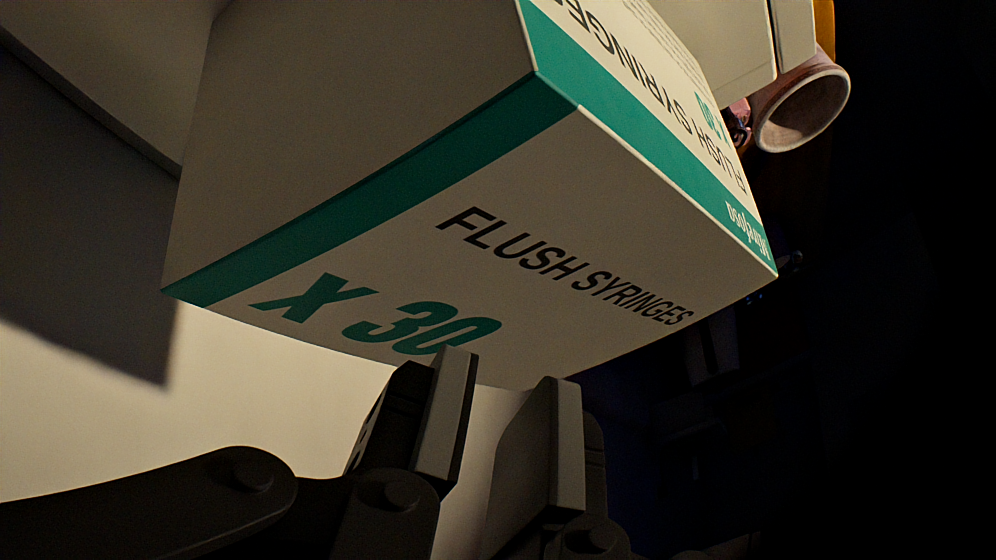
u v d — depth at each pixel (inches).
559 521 2.53
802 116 23.62
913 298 76.26
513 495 3.07
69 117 15.45
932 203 110.91
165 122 13.37
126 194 15.81
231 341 16.06
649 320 8.22
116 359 12.84
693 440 48.85
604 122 5.14
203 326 15.57
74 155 15.01
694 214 6.08
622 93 6.04
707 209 6.18
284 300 7.43
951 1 64.43
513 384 10.09
